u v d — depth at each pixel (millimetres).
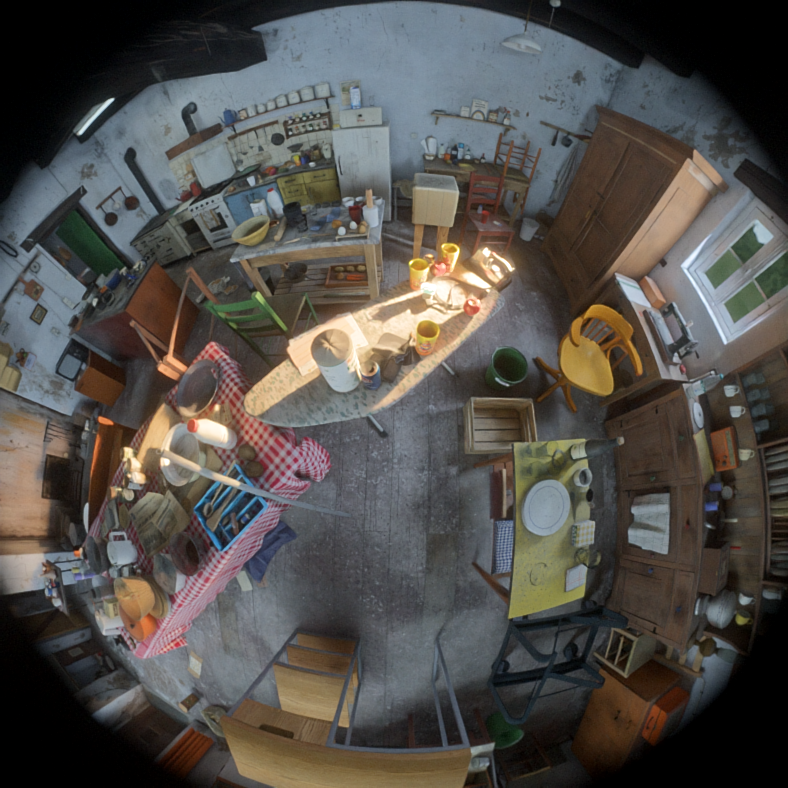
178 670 723
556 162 1720
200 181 1803
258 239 1233
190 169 1621
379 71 1015
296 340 945
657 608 583
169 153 1097
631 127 534
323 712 559
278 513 1006
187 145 1118
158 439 855
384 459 1612
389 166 1801
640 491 1131
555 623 938
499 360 1755
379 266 1964
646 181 687
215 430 754
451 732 674
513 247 2441
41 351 811
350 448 1640
